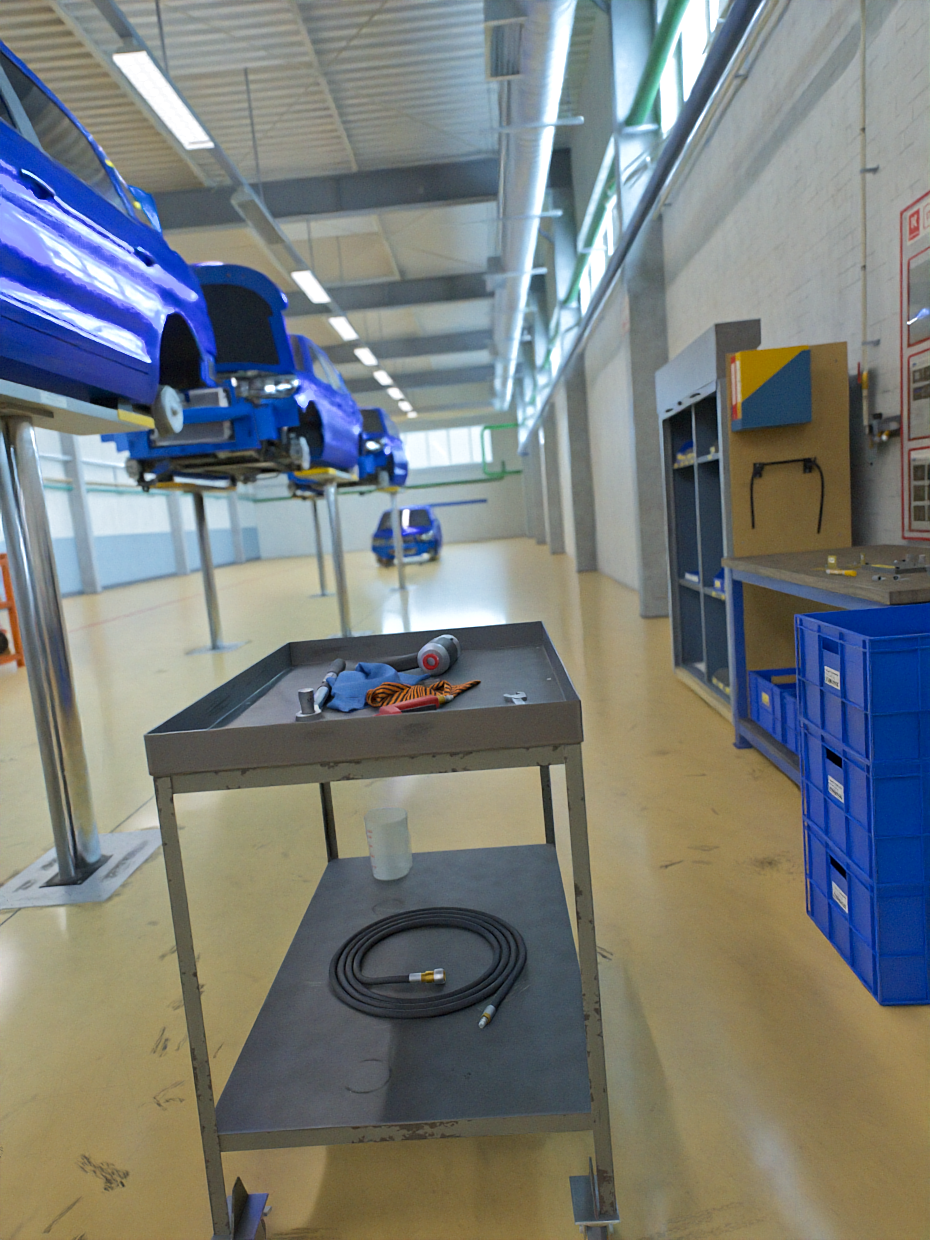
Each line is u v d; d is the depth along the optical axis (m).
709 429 4.301
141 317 3.437
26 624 2.692
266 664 1.718
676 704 4.450
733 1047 1.683
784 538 3.682
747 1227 1.280
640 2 7.001
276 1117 1.223
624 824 2.869
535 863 1.999
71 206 2.927
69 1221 1.412
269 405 6.246
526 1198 1.365
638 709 4.416
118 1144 1.575
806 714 2.047
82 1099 1.711
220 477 8.659
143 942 2.345
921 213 3.100
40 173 2.750
